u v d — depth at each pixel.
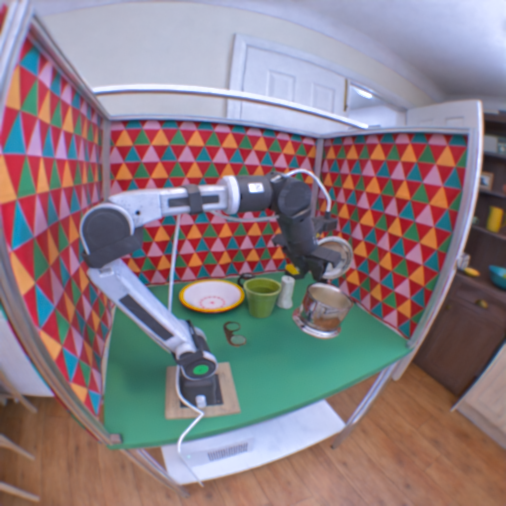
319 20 0.699
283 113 0.925
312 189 1.002
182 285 0.915
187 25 0.580
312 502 0.622
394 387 1.328
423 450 0.802
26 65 0.103
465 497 0.354
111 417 0.341
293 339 0.650
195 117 0.687
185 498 0.609
